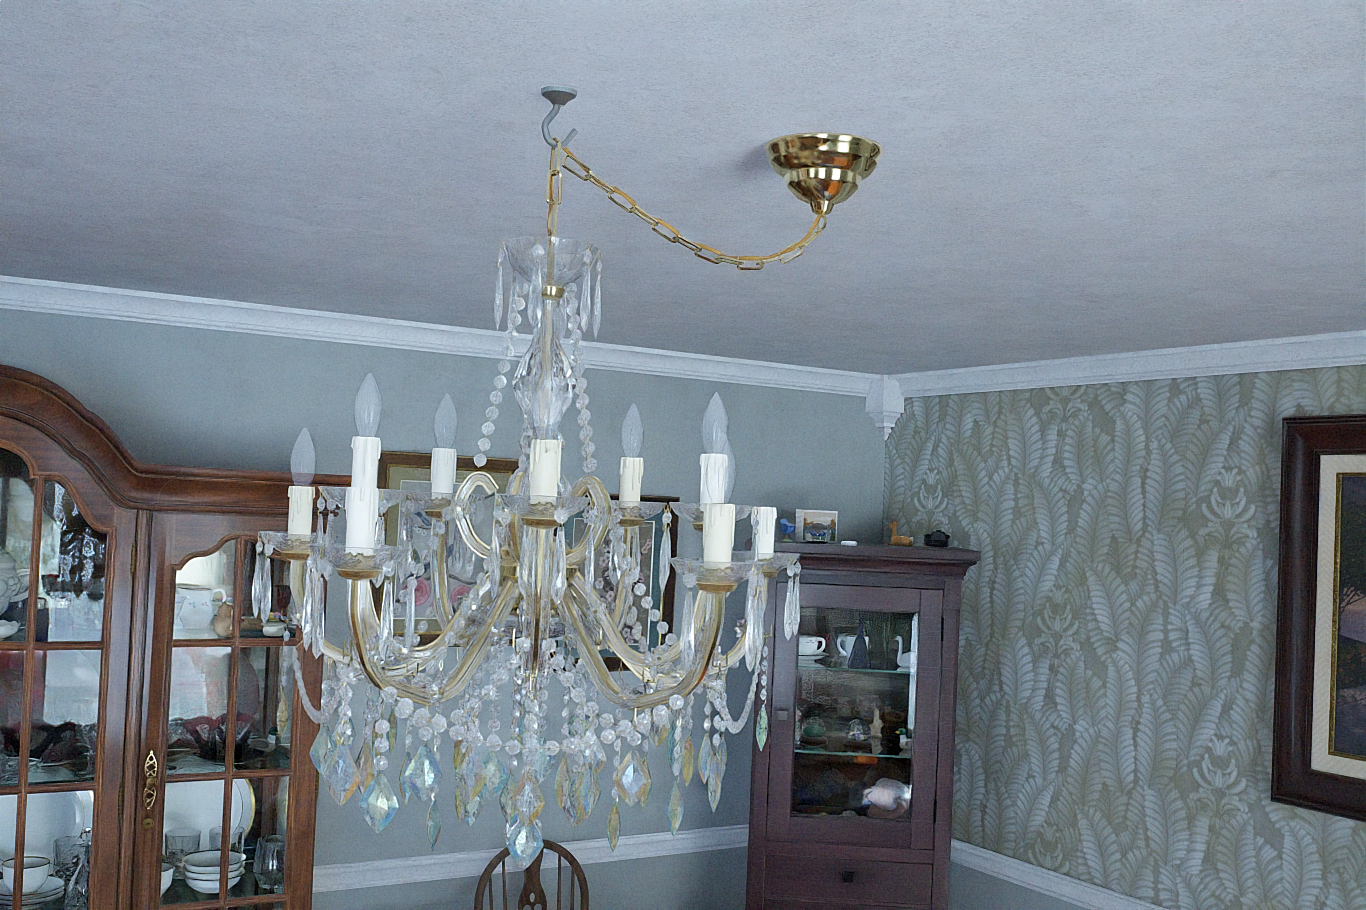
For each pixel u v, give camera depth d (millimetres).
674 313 3089
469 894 3561
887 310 2904
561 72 1397
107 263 2719
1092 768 3516
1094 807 3502
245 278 2842
